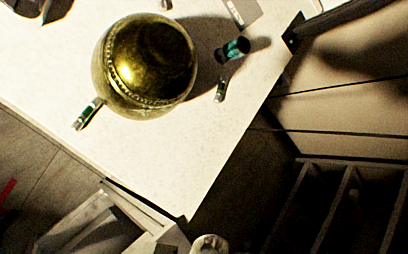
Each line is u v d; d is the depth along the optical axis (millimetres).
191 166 401
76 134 287
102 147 311
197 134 399
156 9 318
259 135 1496
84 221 830
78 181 924
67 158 883
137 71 212
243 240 1546
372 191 1565
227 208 1427
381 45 715
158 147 362
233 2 394
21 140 769
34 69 244
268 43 463
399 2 595
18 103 241
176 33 224
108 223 794
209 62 390
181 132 381
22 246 814
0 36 224
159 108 257
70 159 891
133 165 343
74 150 718
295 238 1530
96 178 969
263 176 1568
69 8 254
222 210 1407
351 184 1315
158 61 220
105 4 277
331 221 1173
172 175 383
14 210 772
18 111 600
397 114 918
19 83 238
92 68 232
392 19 634
